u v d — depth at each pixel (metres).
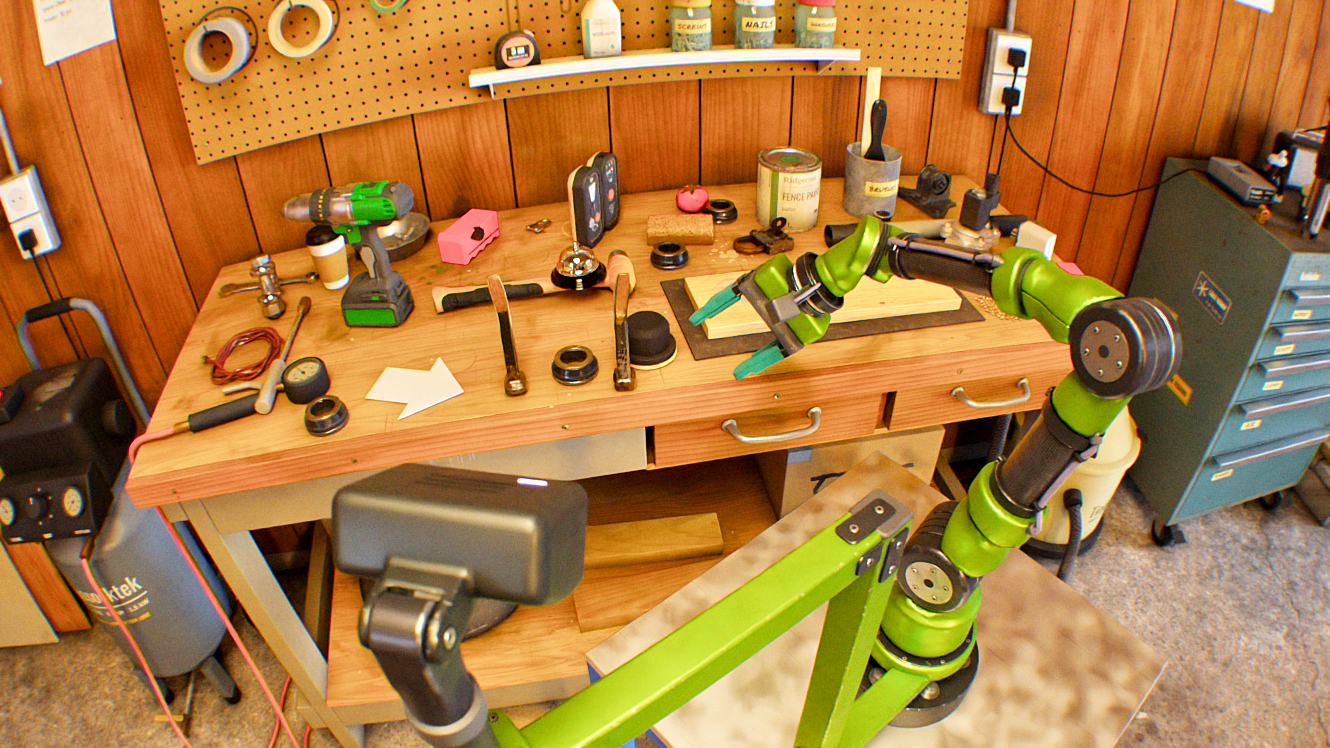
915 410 1.179
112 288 1.295
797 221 1.308
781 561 0.460
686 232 1.275
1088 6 1.288
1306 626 1.674
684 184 1.460
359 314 1.129
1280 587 1.784
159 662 1.451
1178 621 1.743
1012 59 1.306
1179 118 1.505
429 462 1.058
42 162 1.065
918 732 0.855
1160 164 1.594
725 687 0.912
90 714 1.571
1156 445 1.825
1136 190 1.532
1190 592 1.807
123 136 1.100
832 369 1.041
